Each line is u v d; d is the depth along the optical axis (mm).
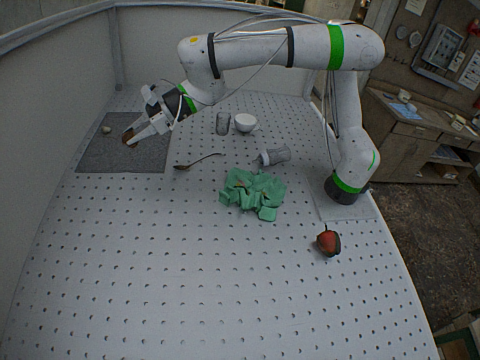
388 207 2089
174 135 1039
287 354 497
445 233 1941
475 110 2168
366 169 727
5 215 464
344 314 582
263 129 1168
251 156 1007
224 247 696
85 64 860
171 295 571
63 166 788
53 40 590
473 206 2357
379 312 595
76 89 824
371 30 449
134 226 697
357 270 688
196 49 501
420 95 2009
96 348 435
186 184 848
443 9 1300
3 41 347
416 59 1716
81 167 824
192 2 999
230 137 1081
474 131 1988
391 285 655
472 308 1345
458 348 841
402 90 1901
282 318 565
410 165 2077
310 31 459
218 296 589
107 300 526
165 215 744
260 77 1414
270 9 1052
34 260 545
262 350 500
